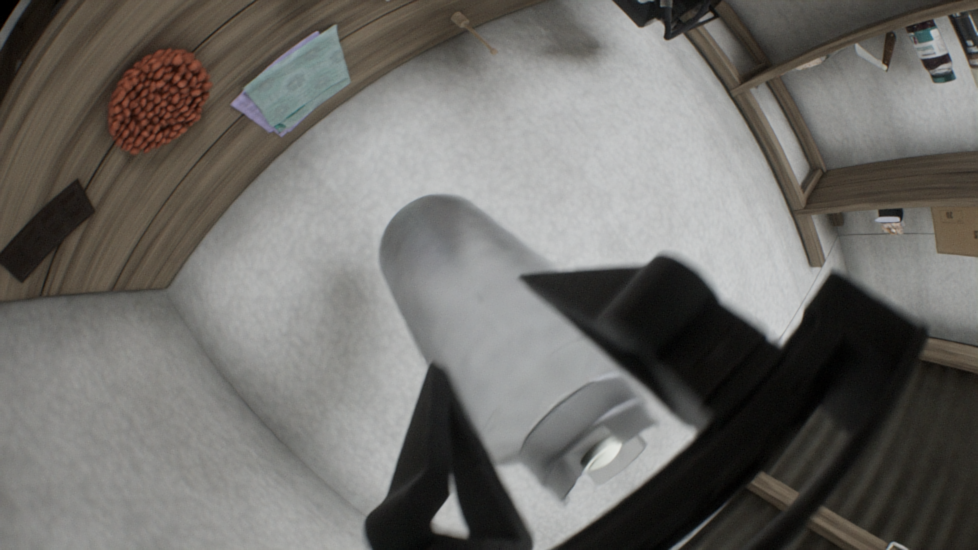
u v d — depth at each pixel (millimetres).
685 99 579
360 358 513
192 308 419
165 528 186
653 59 546
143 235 258
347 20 258
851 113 473
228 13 129
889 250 618
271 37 200
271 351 472
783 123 668
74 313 171
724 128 615
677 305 58
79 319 178
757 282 699
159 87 118
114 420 190
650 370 95
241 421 427
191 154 246
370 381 523
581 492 657
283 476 435
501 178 522
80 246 150
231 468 343
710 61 562
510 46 479
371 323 510
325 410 510
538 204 544
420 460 90
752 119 602
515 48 482
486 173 515
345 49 309
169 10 73
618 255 593
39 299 109
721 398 50
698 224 629
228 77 202
